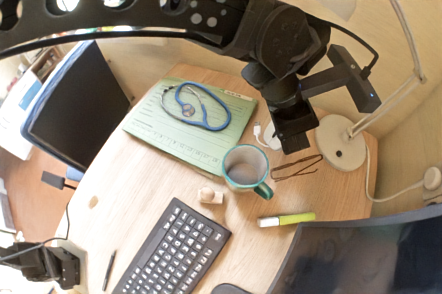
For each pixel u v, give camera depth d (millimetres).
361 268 64
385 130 354
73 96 373
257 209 322
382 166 338
